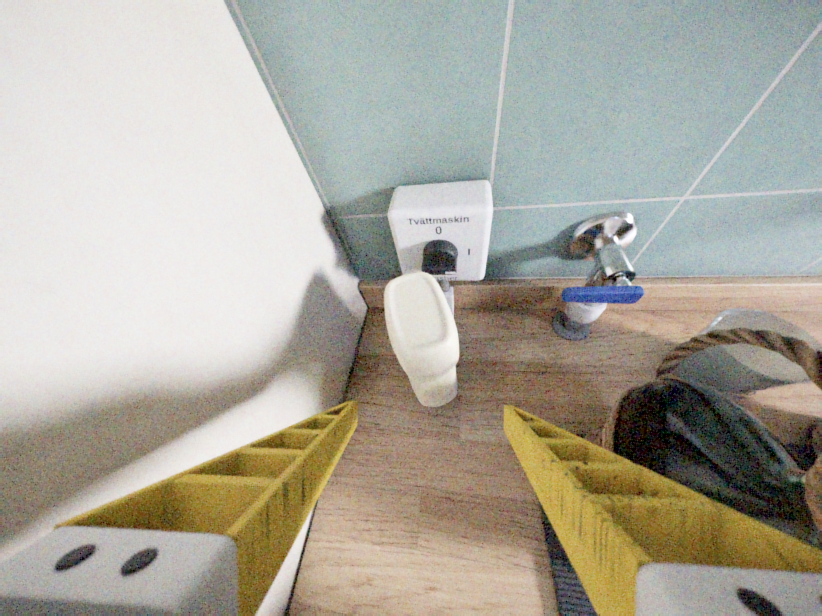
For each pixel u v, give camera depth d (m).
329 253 0.250
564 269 0.269
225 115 0.139
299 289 0.204
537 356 0.278
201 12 0.126
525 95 0.155
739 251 0.228
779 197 0.188
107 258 0.093
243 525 0.053
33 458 0.078
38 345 0.079
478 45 0.140
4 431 0.073
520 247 0.251
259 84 0.162
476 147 0.182
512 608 0.177
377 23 0.137
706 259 0.239
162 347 0.111
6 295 0.073
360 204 0.231
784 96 0.144
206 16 0.128
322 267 0.238
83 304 0.088
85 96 0.088
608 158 0.178
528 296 0.293
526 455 0.100
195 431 0.125
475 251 0.208
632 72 0.142
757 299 0.258
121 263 0.097
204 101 0.128
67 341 0.084
